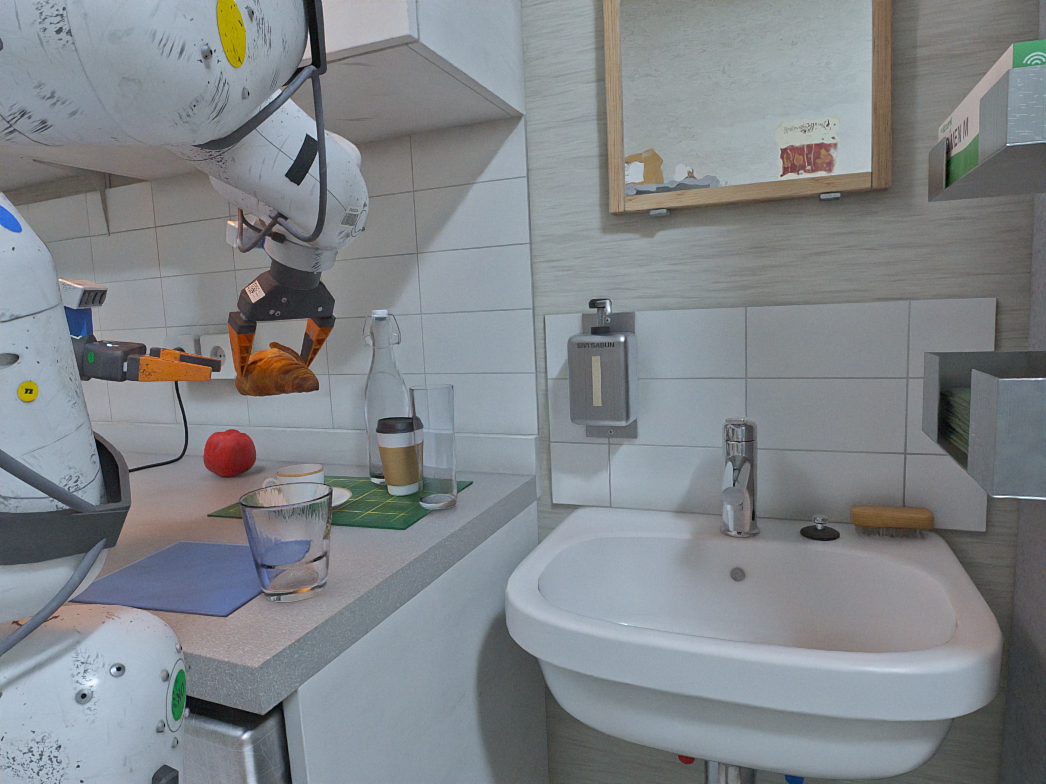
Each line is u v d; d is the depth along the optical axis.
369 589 0.615
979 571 0.834
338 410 1.173
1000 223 0.777
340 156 0.519
